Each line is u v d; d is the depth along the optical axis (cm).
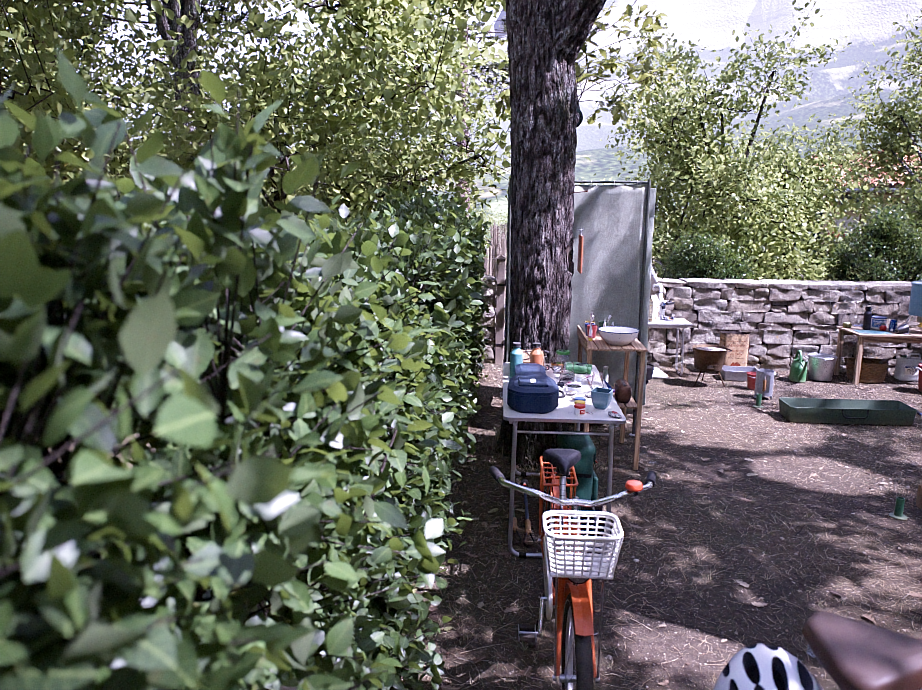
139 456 53.6
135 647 45.3
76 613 42.8
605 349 442.8
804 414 561.7
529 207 438.0
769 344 742.8
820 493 425.1
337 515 91.3
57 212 73.9
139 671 59.0
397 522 107.9
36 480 53.1
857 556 348.5
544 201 436.1
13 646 43.7
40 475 53.1
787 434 536.0
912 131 1229.4
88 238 72.7
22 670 43.6
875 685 104.4
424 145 715.9
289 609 128.2
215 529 88.1
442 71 567.4
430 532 128.6
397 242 224.7
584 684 192.8
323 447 117.9
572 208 446.8
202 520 59.8
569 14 407.9
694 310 744.5
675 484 436.8
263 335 92.3
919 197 992.5
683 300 739.0
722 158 876.4
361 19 543.7
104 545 97.6
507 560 340.8
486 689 249.6
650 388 667.7
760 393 631.7
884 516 393.3
